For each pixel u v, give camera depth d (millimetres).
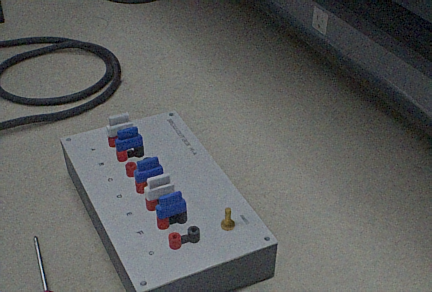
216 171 587
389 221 632
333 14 739
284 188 658
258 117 762
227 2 1032
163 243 507
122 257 491
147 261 490
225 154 696
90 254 560
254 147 711
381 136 754
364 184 676
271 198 644
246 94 802
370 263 583
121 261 489
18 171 641
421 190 678
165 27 937
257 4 1037
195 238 506
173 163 591
